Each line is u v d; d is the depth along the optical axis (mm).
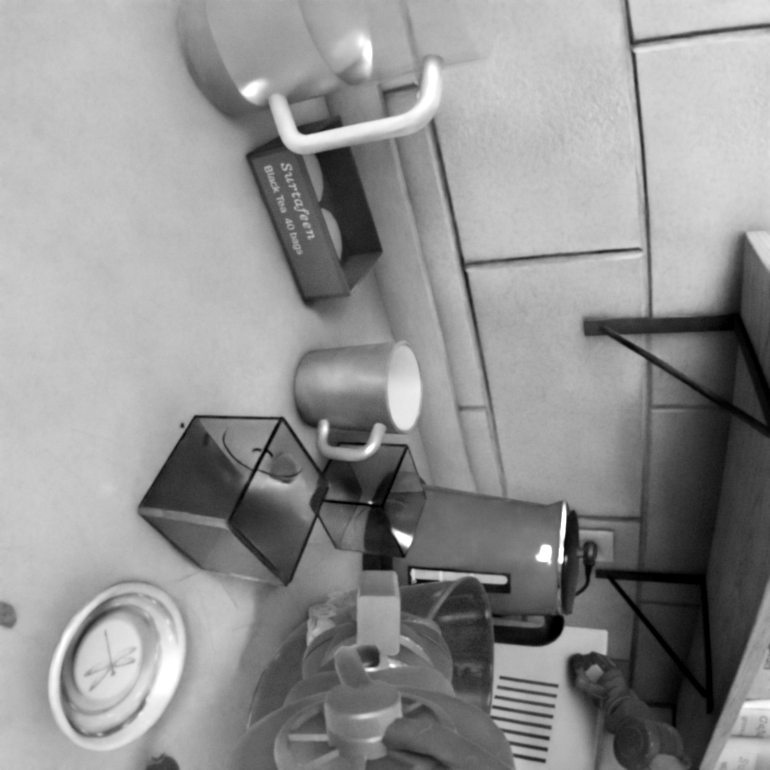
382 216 586
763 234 454
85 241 286
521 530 551
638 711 570
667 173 471
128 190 313
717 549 646
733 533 549
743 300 495
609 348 596
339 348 482
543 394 662
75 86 273
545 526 547
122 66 303
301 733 101
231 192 402
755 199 452
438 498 609
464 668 519
